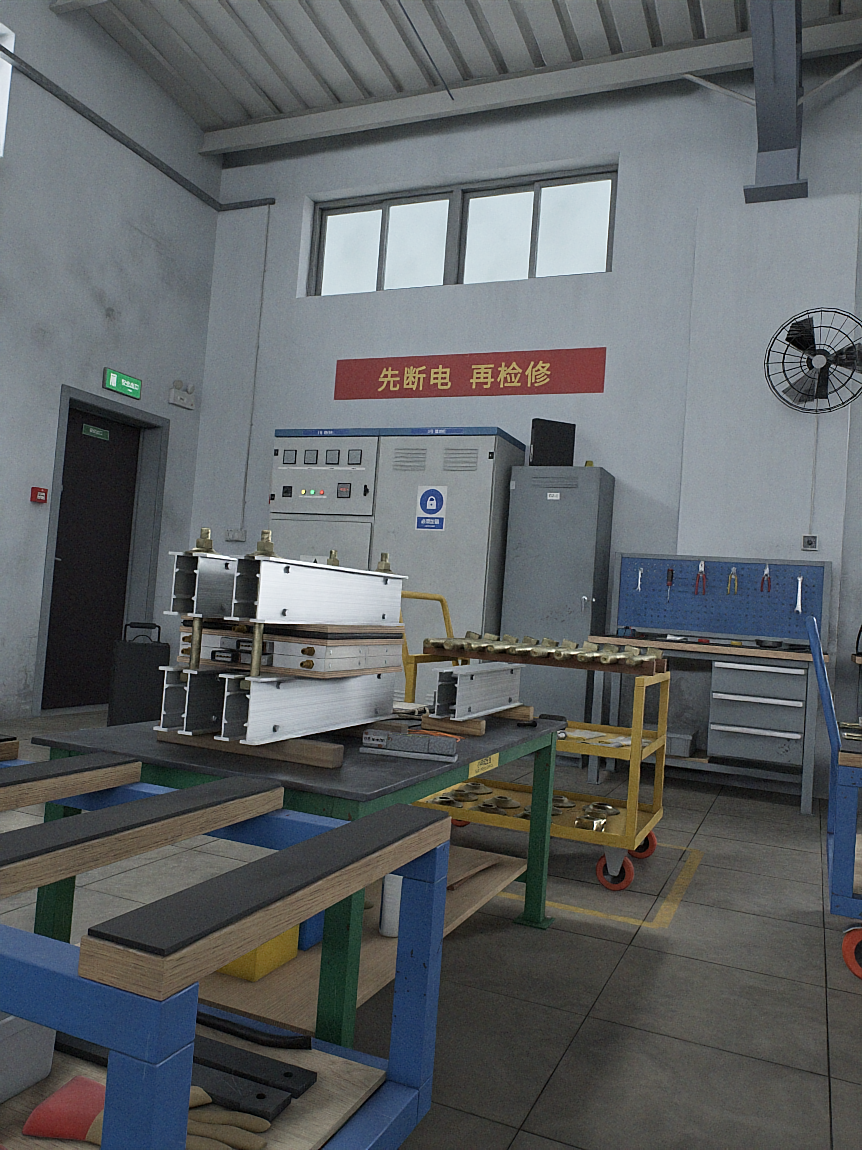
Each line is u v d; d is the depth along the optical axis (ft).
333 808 4.915
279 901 2.855
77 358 19.188
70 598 20.162
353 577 6.363
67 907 5.744
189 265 22.375
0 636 17.726
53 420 18.675
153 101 20.905
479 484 17.824
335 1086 3.905
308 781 4.966
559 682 17.468
